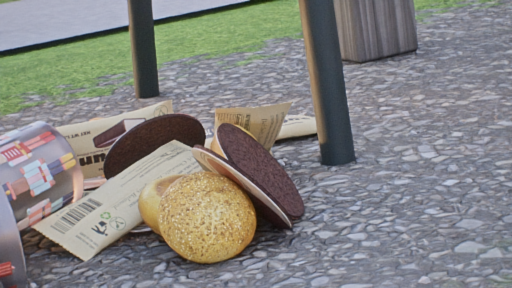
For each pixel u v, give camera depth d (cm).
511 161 106.3
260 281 86.6
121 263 94.3
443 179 104.0
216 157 91.8
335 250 90.7
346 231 94.4
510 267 82.9
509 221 91.7
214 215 90.7
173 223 90.8
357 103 134.9
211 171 97.2
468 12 181.4
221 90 151.3
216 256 90.9
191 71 165.9
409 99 133.5
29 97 163.5
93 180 115.8
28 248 100.9
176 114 106.9
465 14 180.1
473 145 112.7
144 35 149.8
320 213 99.6
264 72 158.5
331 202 102.0
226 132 99.0
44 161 99.3
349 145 112.5
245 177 90.9
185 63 172.2
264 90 147.9
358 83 144.7
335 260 88.7
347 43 156.5
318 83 111.2
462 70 143.9
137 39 149.9
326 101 111.2
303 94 142.9
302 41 176.6
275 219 96.0
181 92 153.4
